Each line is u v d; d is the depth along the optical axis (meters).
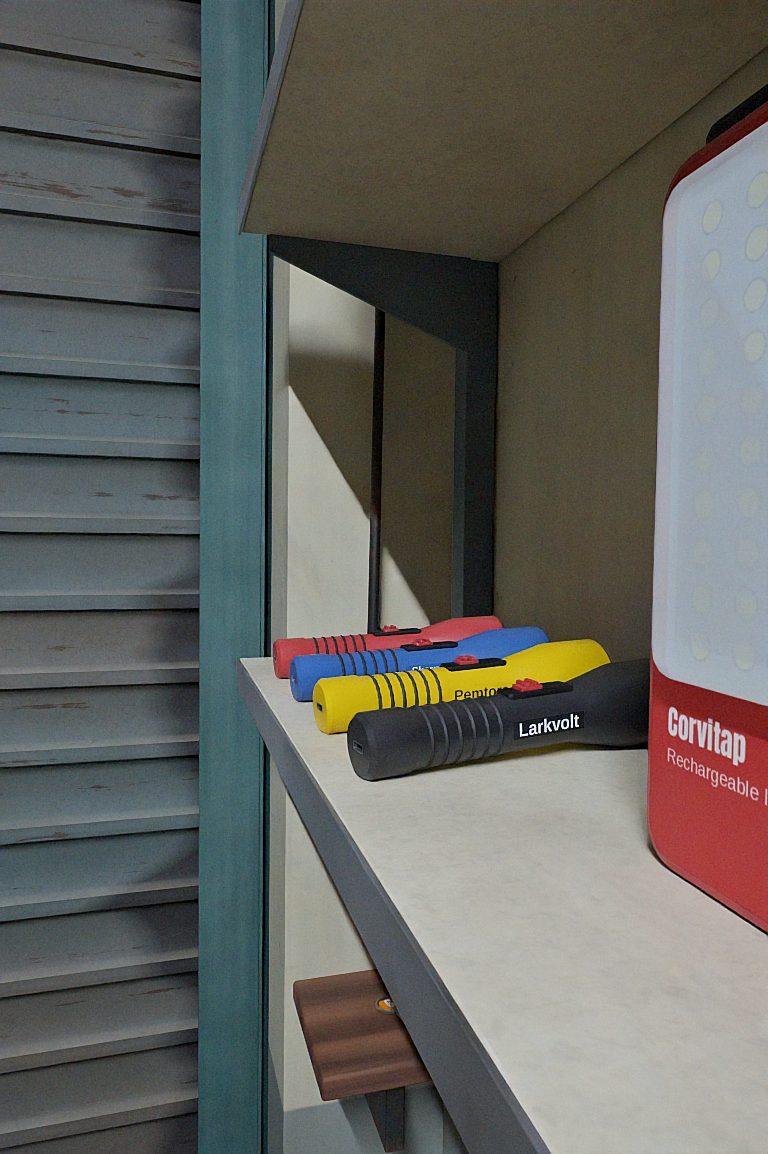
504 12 0.314
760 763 0.173
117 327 0.761
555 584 0.518
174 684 0.785
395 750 0.275
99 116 0.748
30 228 0.735
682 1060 0.132
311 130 0.407
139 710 0.782
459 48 0.338
